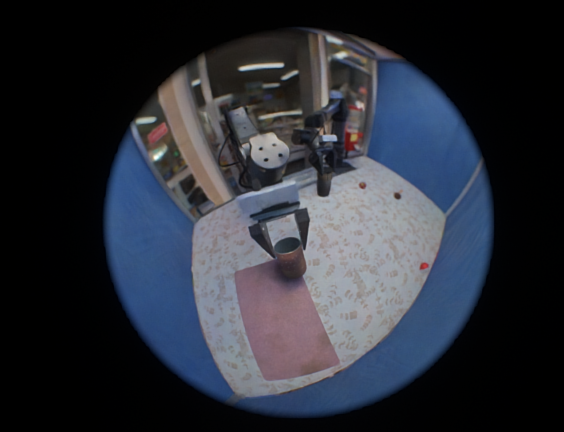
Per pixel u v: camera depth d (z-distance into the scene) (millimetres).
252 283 360
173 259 298
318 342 232
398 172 722
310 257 410
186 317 208
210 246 463
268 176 180
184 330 163
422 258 331
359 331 236
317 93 708
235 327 262
